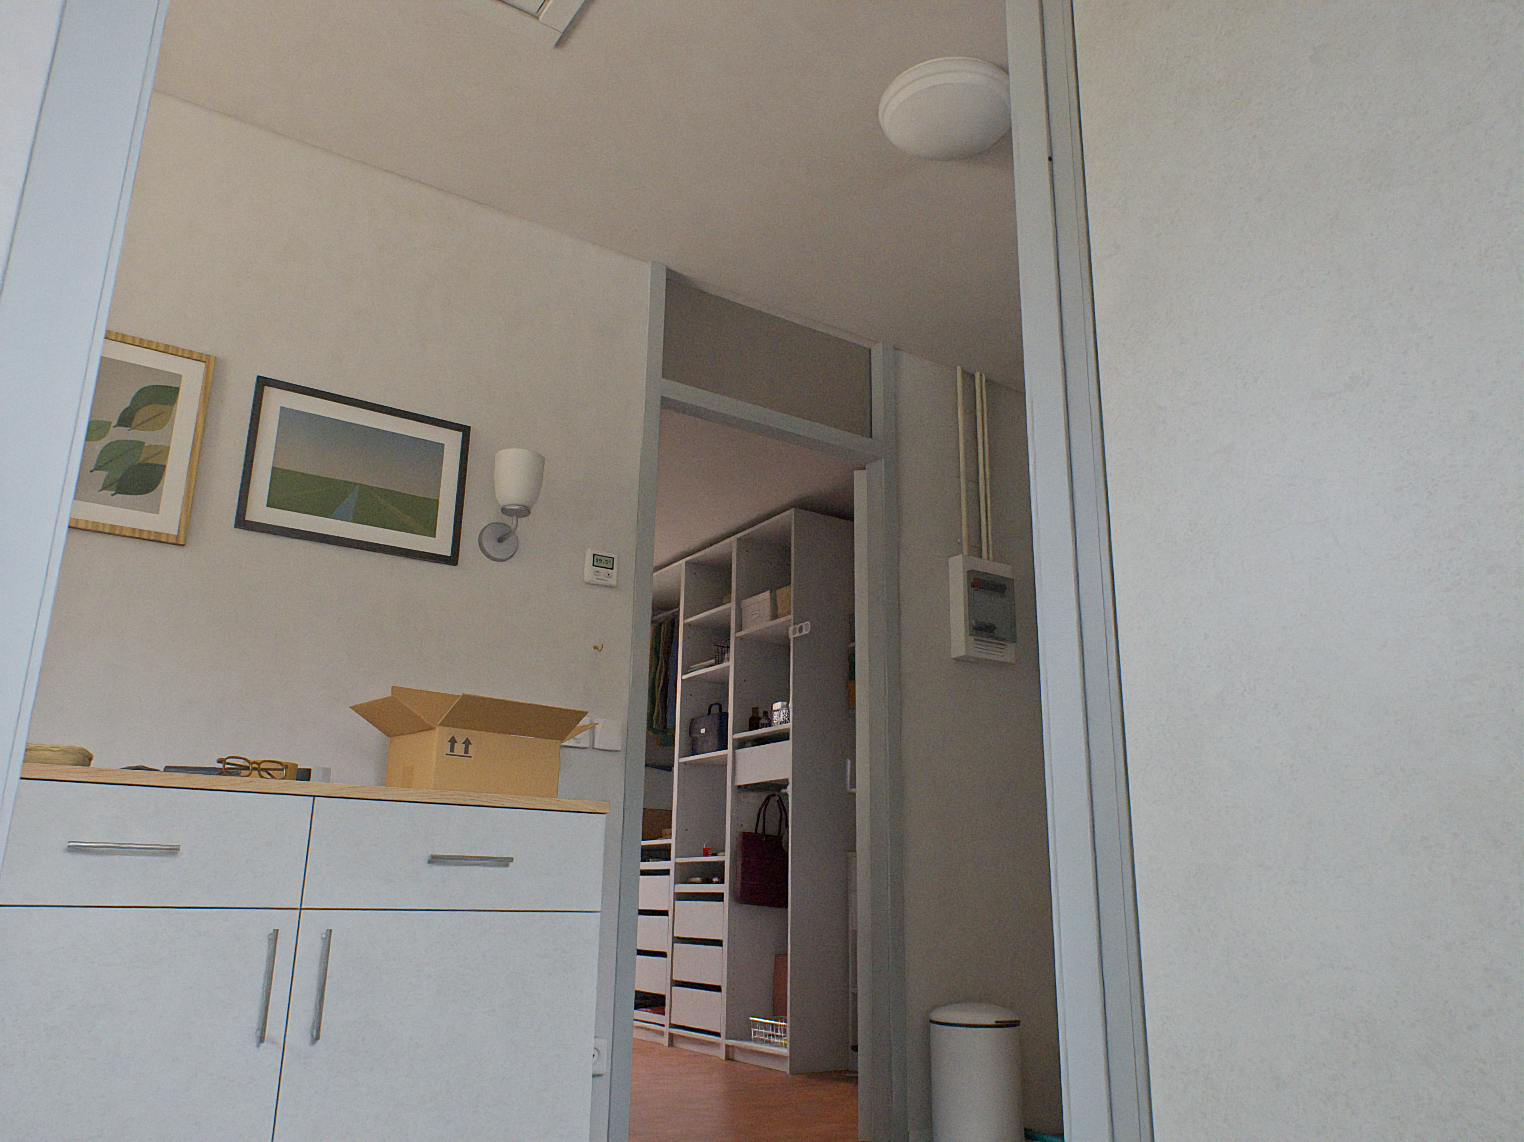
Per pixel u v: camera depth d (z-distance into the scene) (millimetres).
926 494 3723
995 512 3887
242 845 2022
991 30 2411
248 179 2705
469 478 2848
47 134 663
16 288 636
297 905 2050
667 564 6280
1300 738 880
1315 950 843
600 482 3054
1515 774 747
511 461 2750
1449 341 830
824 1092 4096
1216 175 1037
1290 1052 847
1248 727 920
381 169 2902
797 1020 4596
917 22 2393
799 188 2955
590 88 2603
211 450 2523
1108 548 1118
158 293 2535
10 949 1807
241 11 2393
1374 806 823
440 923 2181
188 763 2361
